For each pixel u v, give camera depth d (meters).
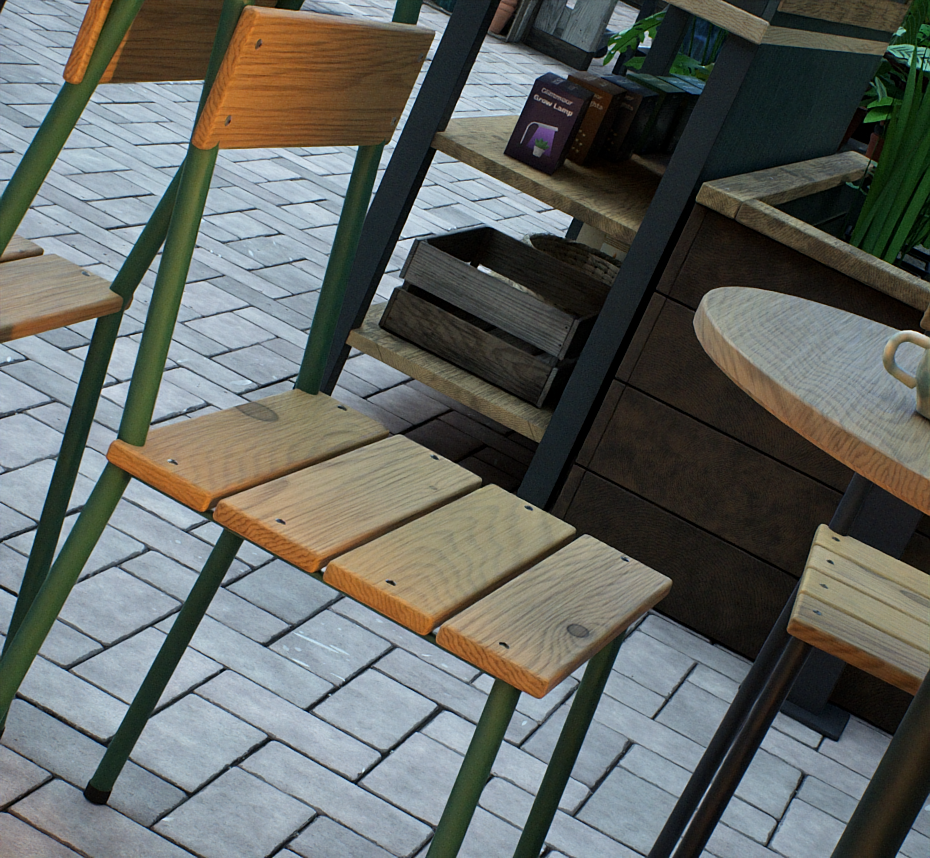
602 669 1.972
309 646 2.736
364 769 2.484
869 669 2.013
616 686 3.060
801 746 3.153
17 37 5.448
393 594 1.641
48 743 2.232
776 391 1.506
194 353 3.658
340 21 1.755
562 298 3.953
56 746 2.233
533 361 3.578
